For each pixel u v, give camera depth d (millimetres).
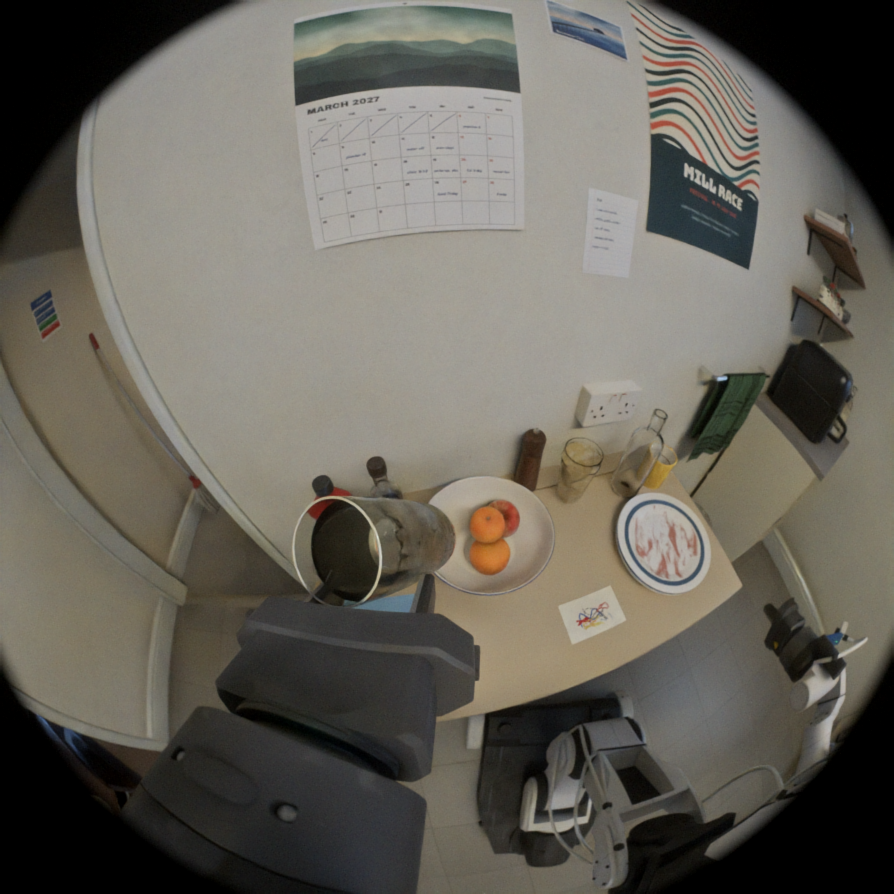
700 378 625
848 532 455
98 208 124
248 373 431
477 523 495
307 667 88
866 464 362
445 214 328
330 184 269
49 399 446
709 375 568
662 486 665
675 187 285
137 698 511
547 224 351
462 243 363
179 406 430
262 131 184
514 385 554
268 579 1275
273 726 56
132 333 305
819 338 570
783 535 960
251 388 451
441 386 529
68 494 519
